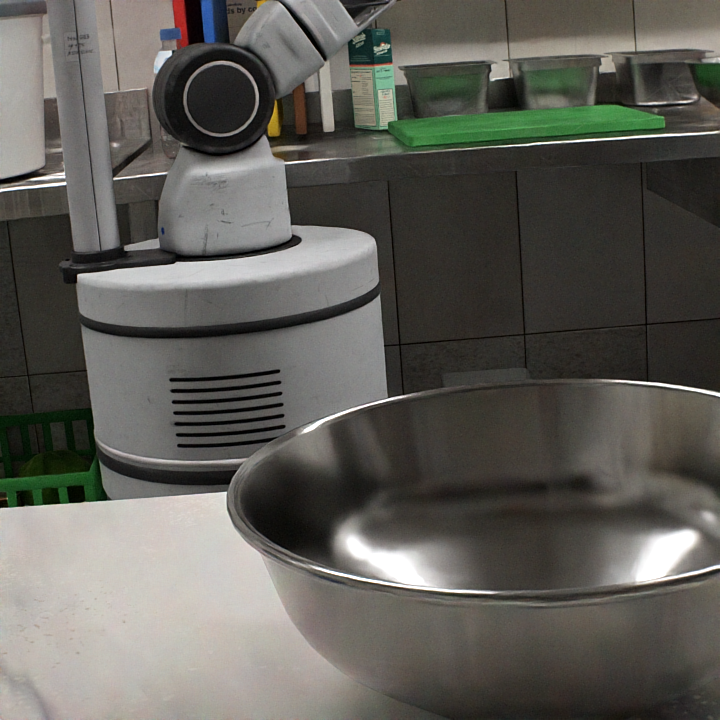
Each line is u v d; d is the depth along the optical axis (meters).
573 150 1.944
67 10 1.396
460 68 2.379
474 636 0.324
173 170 1.523
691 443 0.454
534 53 2.603
